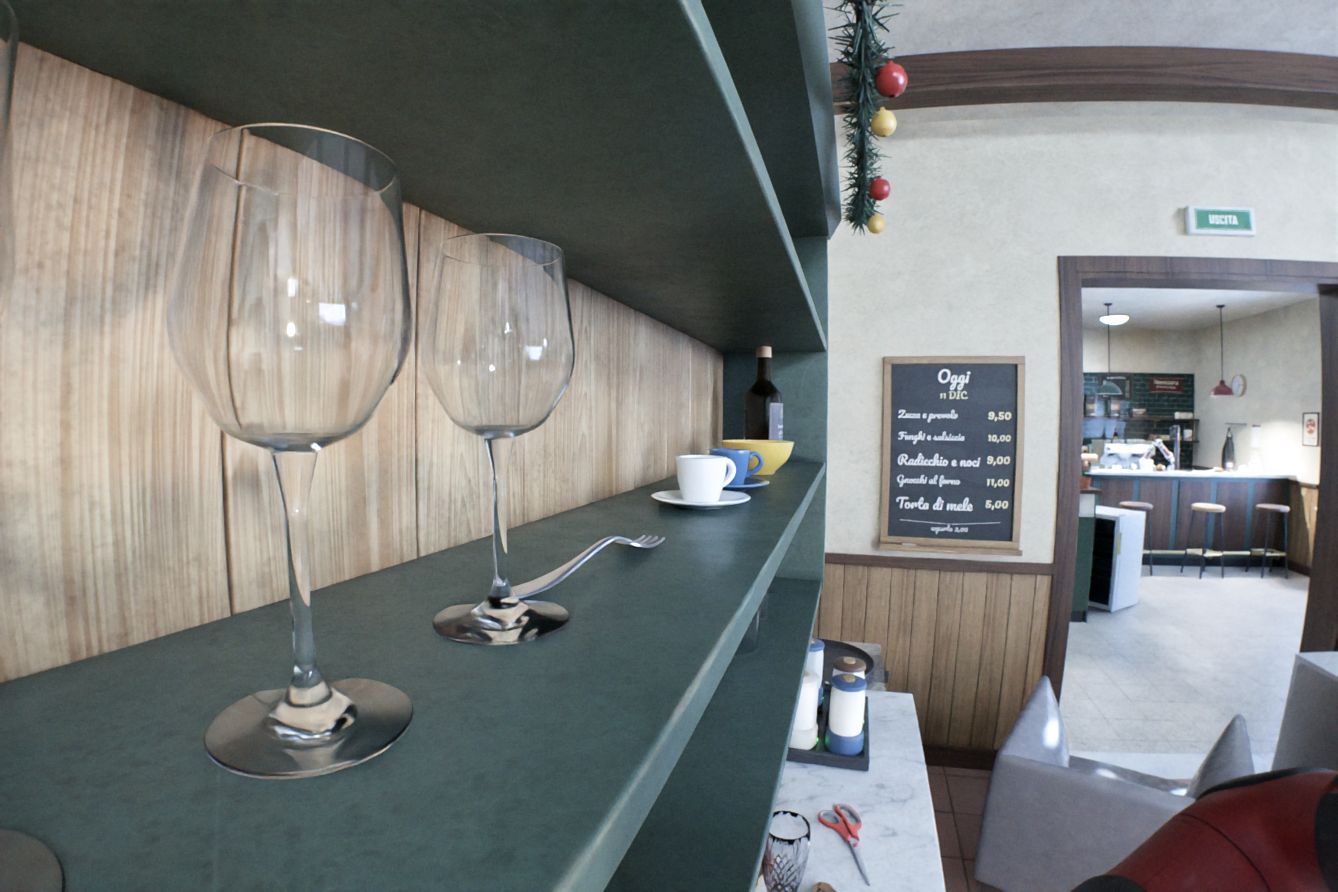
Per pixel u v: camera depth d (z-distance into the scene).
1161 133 2.144
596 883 0.139
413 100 0.271
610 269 0.629
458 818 0.146
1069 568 2.354
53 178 0.198
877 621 2.660
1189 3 1.422
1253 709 2.613
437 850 0.133
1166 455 5.980
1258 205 2.010
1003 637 2.467
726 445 1.097
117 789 0.136
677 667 0.250
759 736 0.700
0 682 0.181
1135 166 2.198
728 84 0.279
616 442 0.816
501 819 0.147
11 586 0.189
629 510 0.678
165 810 0.132
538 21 0.214
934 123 2.493
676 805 0.565
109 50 0.194
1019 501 2.413
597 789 0.162
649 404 0.945
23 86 0.180
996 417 2.448
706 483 0.682
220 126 0.273
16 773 0.131
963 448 2.501
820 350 1.375
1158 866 0.271
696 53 0.237
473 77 0.253
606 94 0.272
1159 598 4.721
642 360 0.910
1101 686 3.185
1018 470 2.412
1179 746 2.418
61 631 0.208
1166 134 2.137
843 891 0.817
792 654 0.959
